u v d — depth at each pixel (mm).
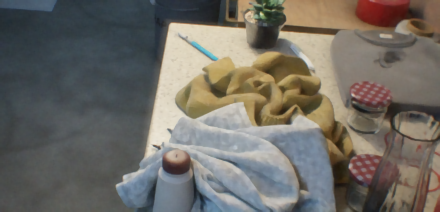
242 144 1000
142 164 1040
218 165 948
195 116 1122
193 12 2769
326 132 1079
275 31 1375
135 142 2497
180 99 1202
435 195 1052
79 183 2290
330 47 1388
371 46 1386
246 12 1407
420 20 1554
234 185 927
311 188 982
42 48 3012
